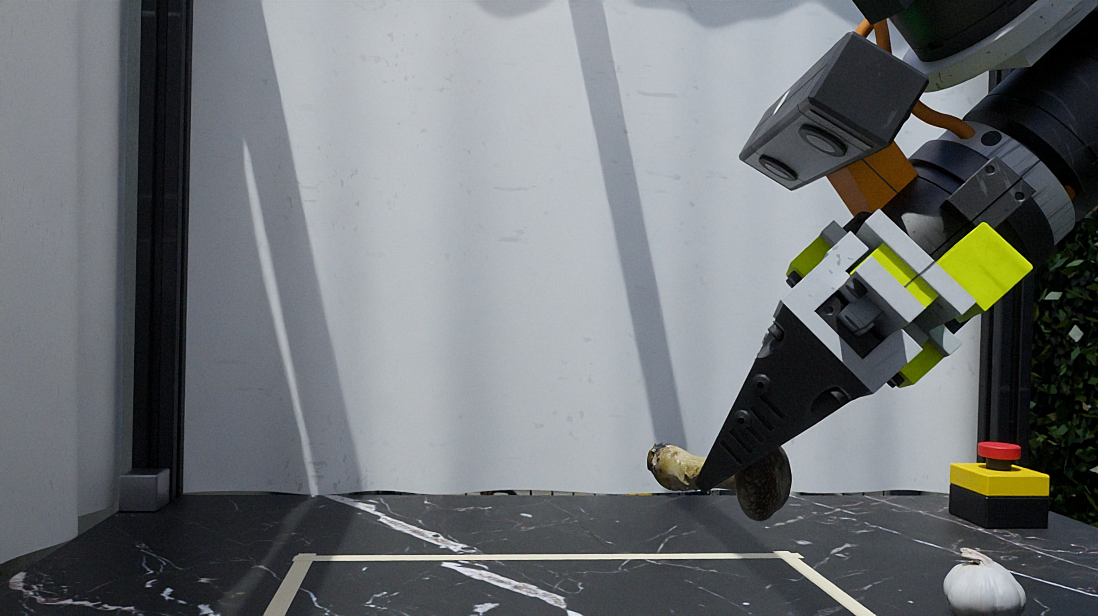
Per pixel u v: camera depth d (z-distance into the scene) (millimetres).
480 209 1001
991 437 1021
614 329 1009
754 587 682
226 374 970
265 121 967
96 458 863
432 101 980
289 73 962
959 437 1059
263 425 974
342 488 974
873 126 277
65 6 746
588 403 1009
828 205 1040
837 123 281
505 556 747
